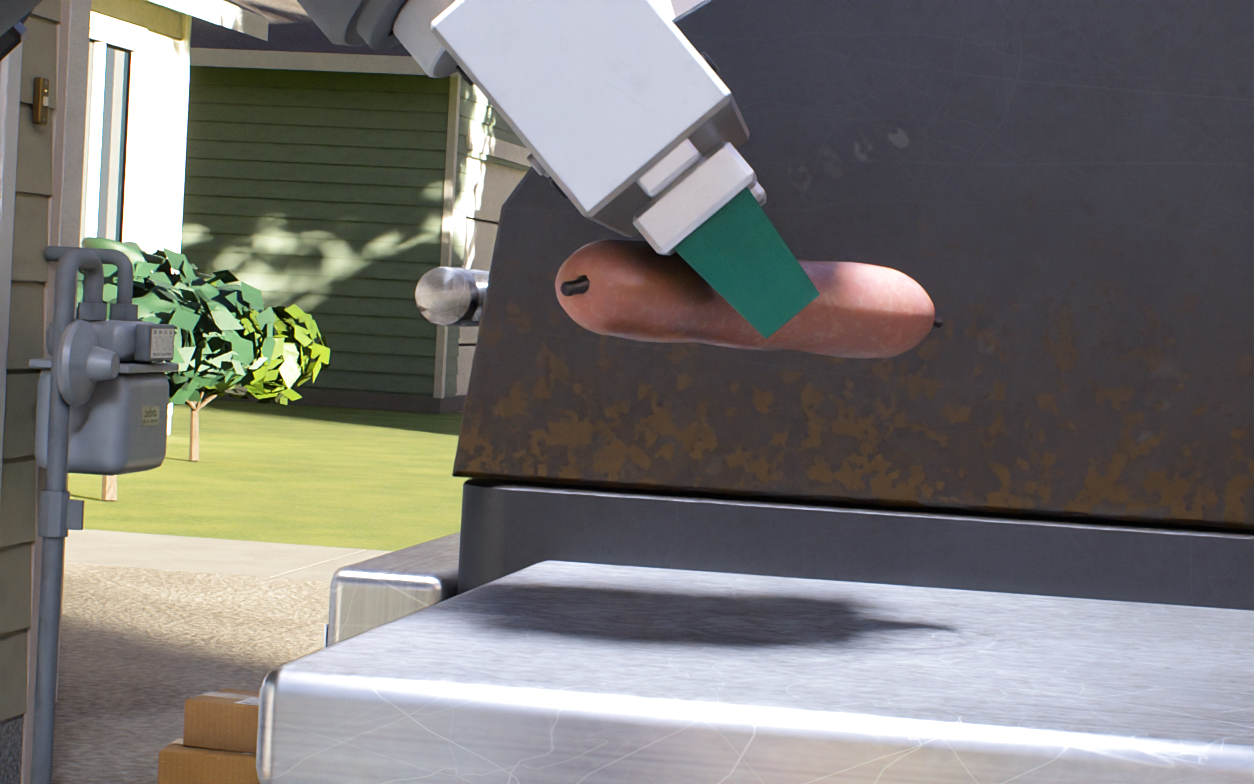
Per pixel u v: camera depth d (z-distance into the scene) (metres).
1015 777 0.559
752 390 0.864
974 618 0.763
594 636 0.673
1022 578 0.850
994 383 0.851
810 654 0.661
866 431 0.858
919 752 0.562
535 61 0.641
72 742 5.394
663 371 0.869
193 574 8.644
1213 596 0.840
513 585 0.784
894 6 0.854
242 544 9.732
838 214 0.858
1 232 4.543
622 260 0.654
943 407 0.854
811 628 0.717
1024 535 0.850
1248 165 0.836
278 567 8.996
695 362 0.867
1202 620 0.792
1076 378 0.846
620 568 0.853
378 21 0.684
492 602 0.737
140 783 4.993
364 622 0.887
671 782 0.571
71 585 8.146
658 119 0.639
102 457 4.572
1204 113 0.838
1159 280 0.842
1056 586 0.849
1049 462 0.848
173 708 5.896
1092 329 0.845
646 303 0.658
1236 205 0.837
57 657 4.514
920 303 0.712
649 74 0.639
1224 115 0.837
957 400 0.853
